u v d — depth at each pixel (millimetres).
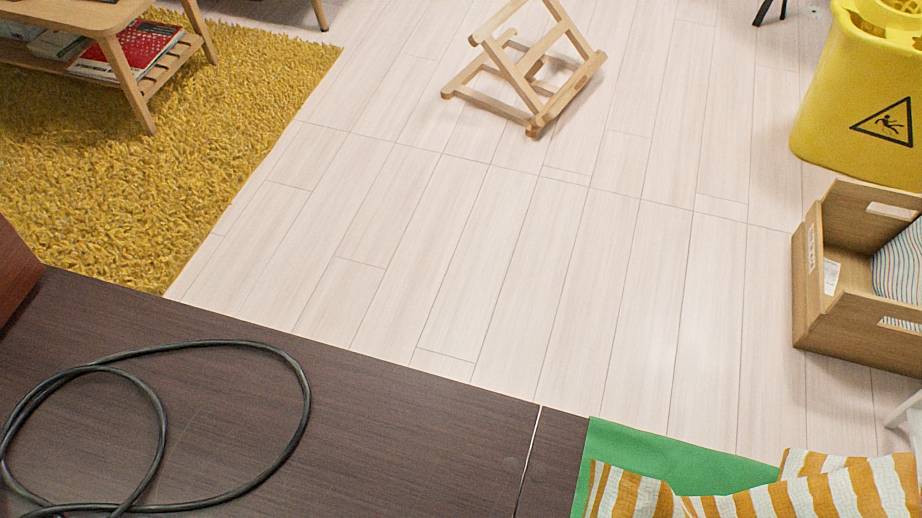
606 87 2152
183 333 513
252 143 1912
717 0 2500
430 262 1686
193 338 511
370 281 1644
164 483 441
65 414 469
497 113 2047
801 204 1851
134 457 452
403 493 442
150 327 516
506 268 1682
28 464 447
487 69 2177
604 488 400
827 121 1829
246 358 501
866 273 1690
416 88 2121
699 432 1422
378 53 2231
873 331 1438
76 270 1633
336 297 1611
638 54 2270
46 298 529
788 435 1423
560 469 455
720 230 1782
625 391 1477
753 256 1729
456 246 1722
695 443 1406
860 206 1620
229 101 2035
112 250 1654
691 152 1971
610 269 1689
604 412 1444
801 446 1409
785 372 1519
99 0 1677
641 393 1475
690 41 2328
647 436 471
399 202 1812
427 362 1508
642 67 2225
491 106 2041
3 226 485
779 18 2429
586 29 2355
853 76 1705
